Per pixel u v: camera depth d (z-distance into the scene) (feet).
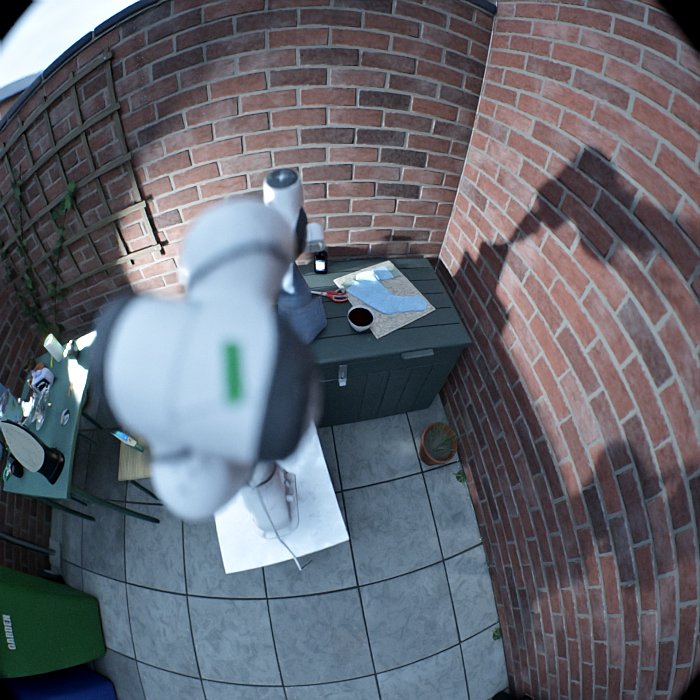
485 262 3.266
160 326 0.501
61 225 2.081
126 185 2.286
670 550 0.554
